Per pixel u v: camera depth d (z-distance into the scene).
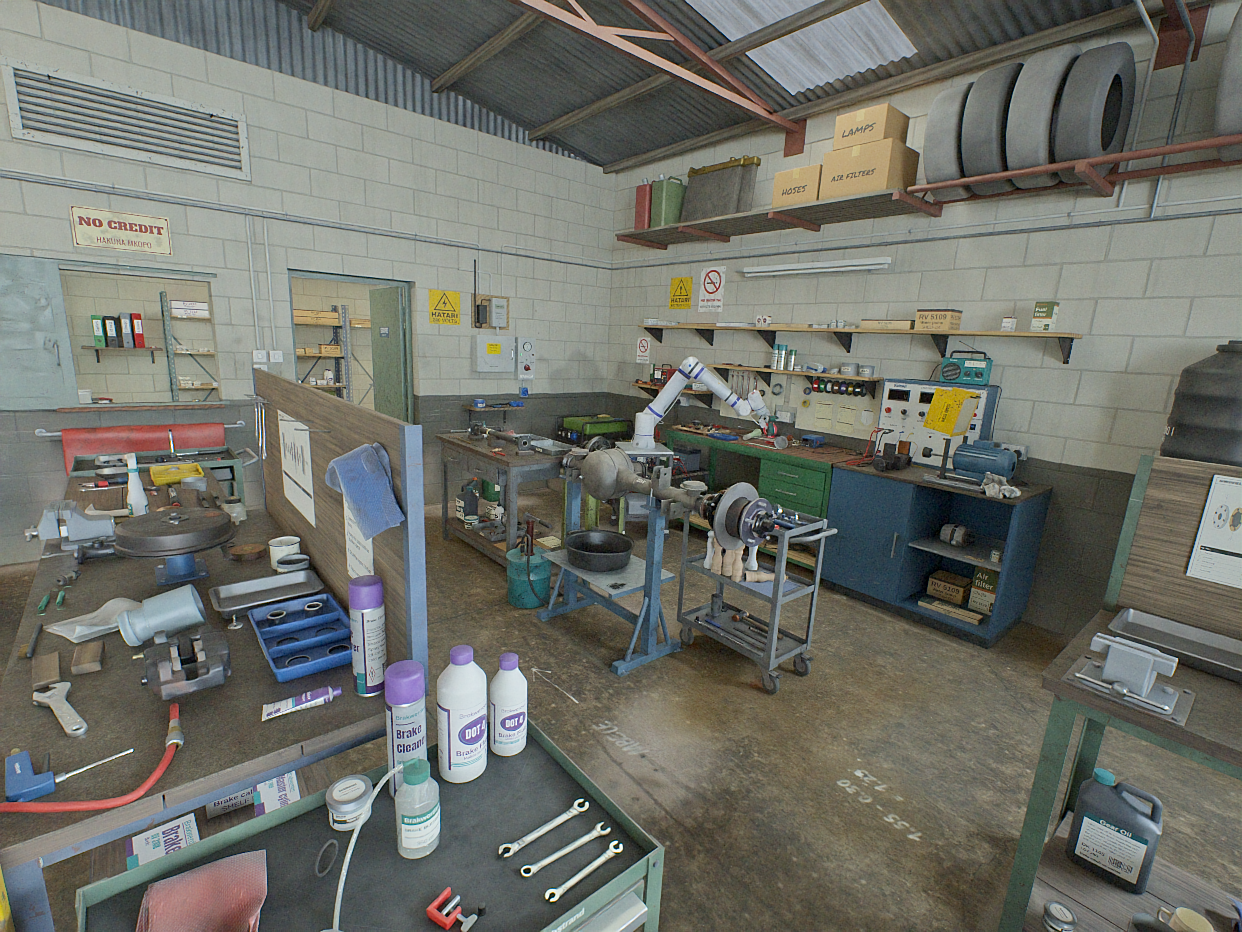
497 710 1.121
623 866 0.916
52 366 3.738
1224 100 2.422
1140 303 3.155
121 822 0.892
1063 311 3.414
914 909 1.756
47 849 0.839
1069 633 3.561
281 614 1.444
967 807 2.167
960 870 1.899
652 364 5.938
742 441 4.635
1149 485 1.721
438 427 5.519
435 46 4.435
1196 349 3.010
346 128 4.544
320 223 4.525
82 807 0.865
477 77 4.808
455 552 4.422
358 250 4.771
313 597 1.526
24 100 3.424
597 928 0.828
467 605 3.570
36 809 0.850
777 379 4.937
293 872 0.877
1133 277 3.166
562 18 3.134
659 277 5.896
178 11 3.885
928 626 3.601
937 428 3.517
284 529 2.081
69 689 1.139
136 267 3.897
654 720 2.574
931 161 3.310
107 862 1.599
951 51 3.514
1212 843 2.060
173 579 1.649
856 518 3.825
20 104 3.447
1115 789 1.705
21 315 3.605
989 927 1.713
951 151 3.222
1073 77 2.785
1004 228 3.595
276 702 1.131
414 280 5.106
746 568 3.134
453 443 4.293
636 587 2.946
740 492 2.470
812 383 4.520
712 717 2.615
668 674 2.937
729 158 5.094
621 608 3.190
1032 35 3.248
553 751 1.145
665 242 5.602
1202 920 1.516
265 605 1.501
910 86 3.793
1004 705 2.822
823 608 3.785
